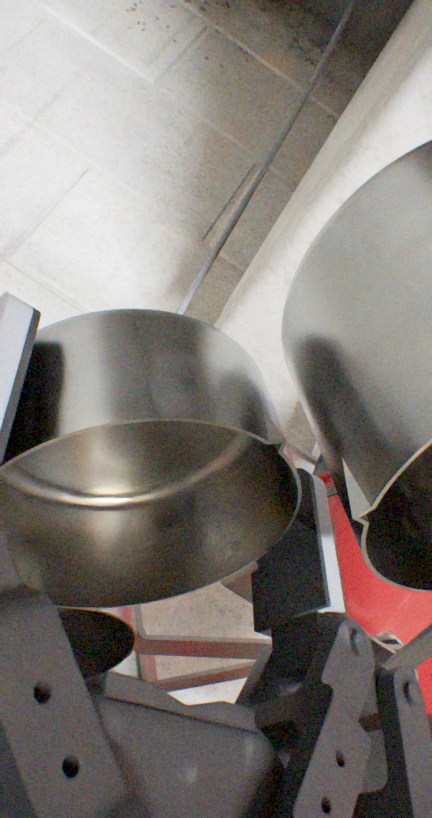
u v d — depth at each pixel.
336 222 0.114
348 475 0.103
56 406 0.107
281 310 0.539
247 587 0.159
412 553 0.133
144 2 1.031
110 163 0.898
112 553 0.164
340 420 0.105
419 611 0.459
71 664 0.078
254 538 0.153
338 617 0.141
